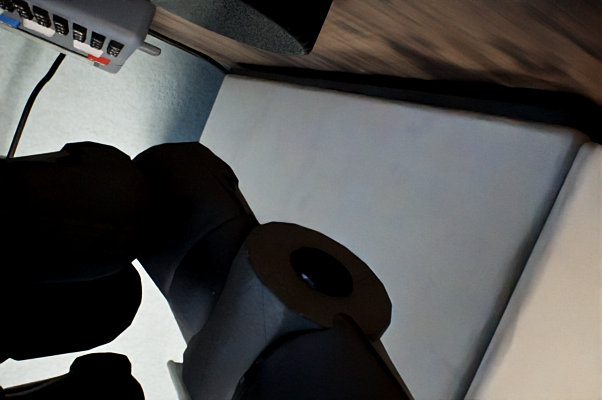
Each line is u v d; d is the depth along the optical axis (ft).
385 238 0.699
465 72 0.634
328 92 0.966
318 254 0.206
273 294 0.176
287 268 0.191
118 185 0.188
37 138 1.650
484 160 0.595
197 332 0.209
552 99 0.596
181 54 1.751
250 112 1.267
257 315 0.180
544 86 0.561
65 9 0.903
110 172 0.189
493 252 0.546
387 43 0.650
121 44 0.974
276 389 0.166
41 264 0.176
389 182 0.728
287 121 1.073
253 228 0.204
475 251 0.566
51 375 1.842
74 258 0.182
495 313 0.531
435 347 0.571
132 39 0.947
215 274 0.199
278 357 0.171
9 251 0.170
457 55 0.580
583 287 0.528
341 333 0.174
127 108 1.728
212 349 0.195
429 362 0.572
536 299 0.507
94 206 0.181
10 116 1.608
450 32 0.515
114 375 0.265
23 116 1.429
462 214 0.598
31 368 1.811
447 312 0.572
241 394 0.174
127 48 1.004
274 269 0.187
